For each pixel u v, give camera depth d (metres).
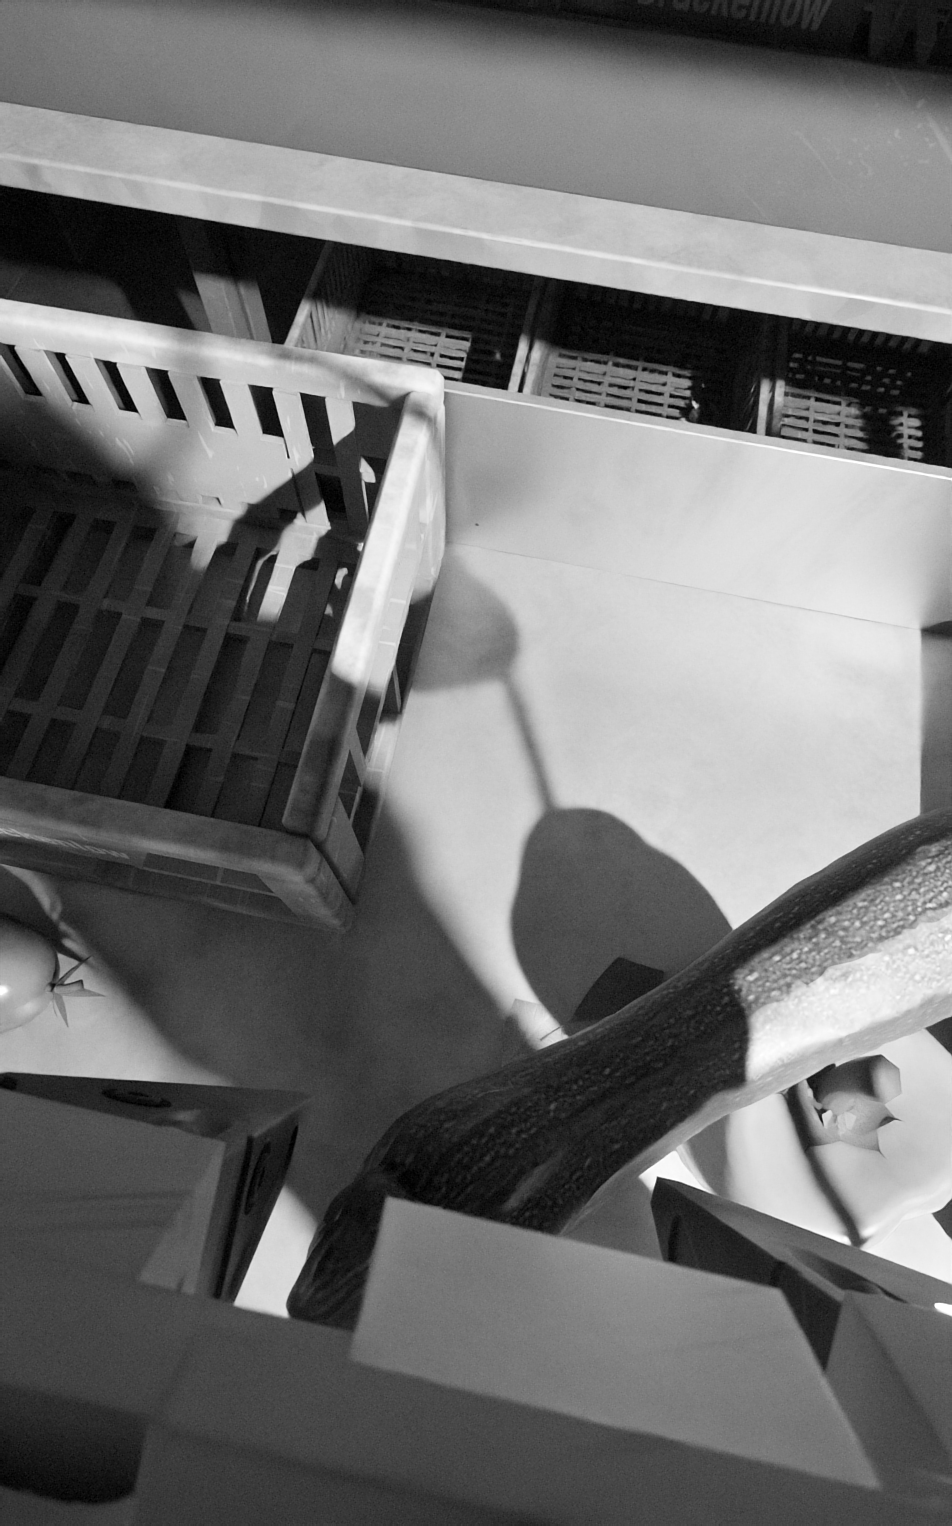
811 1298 0.080
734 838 0.358
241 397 0.323
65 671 0.368
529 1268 0.051
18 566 0.390
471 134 0.327
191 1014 0.325
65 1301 0.053
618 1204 0.302
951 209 0.315
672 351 1.216
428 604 0.378
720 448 0.321
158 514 0.403
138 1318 0.053
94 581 0.387
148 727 0.359
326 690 0.250
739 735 0.377
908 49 0.385
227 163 0.344
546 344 1.093
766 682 0.388
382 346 1.410
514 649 0.393
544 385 1.185
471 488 0.375
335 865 0.271
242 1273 0.103
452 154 0.336
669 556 0.389
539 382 1.106
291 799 0.237
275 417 0.359
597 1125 0.134
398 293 1.252
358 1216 0.116
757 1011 0.145
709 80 0.293
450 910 0.343
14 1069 0.316
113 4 0.312
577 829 0.358
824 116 0.296
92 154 0.345
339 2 0.296
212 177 0.341
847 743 0.377
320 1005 0.328
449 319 1.233
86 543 0.399
